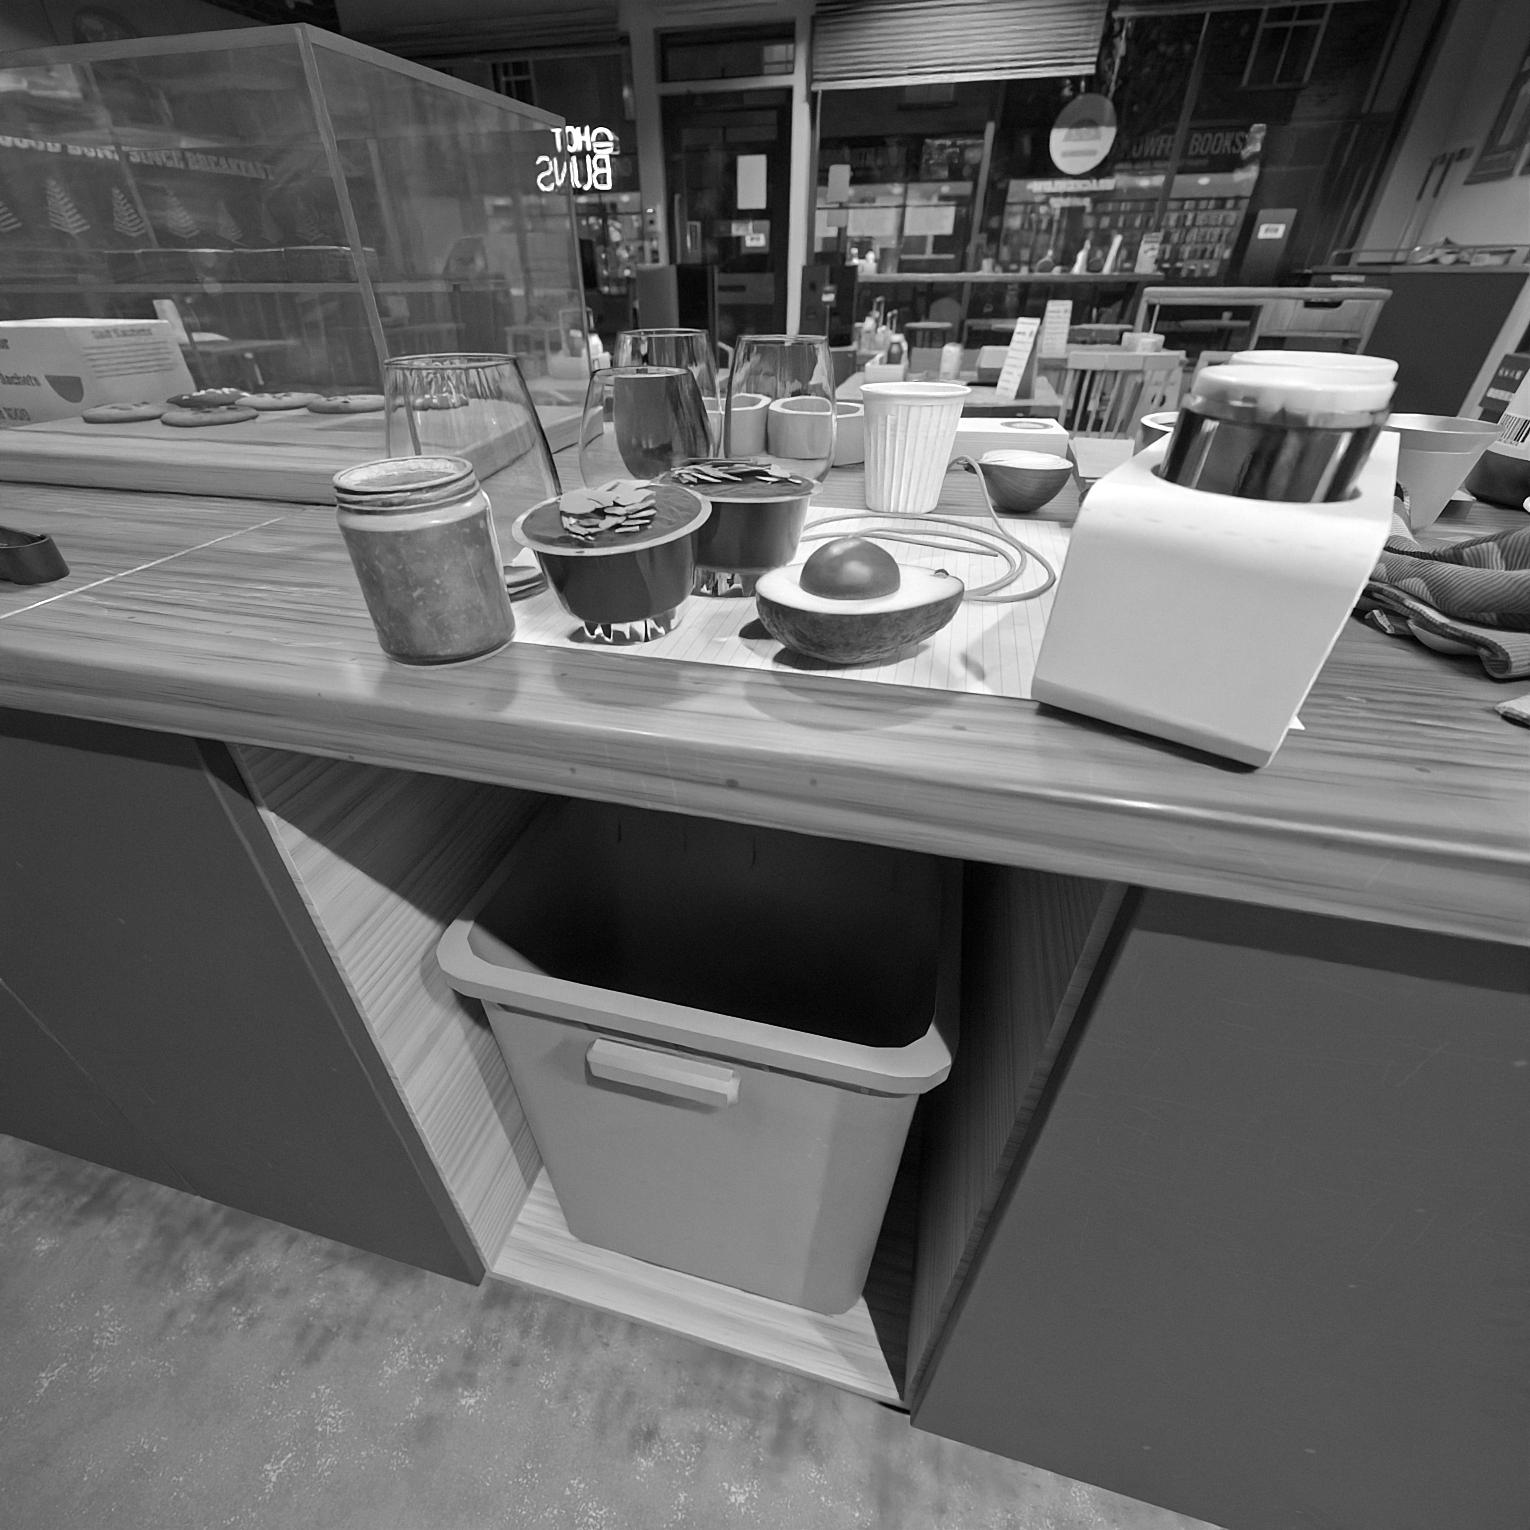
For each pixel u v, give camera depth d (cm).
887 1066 50.5
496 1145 82.9
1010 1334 56.8
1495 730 30.0
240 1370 87.5
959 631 38.3
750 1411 84.0
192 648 37.4
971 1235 53.7
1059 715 31.2
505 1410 84.3
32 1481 79.5
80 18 405.6
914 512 55.8
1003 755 28.7
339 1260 97.2
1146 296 374.6
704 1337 81.1
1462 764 28.0
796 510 39.1
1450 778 27.2
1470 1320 41.2
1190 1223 42.7
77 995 65.9
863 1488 78.7
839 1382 78.0
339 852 52.6
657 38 509.7
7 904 58.9
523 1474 79.8
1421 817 25.3
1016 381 220.7
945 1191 69.2
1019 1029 47.2
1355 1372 47.3
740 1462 80.5
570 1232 88.8
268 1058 63.1
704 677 34.4
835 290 346.8
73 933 58.9
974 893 81.4
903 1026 81.4
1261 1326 47.0
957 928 61.0
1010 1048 49.1
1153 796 26.4
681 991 93.1
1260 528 23.6
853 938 80.1
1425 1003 30.0
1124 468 28.2
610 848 81.6
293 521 56.5
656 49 510.7
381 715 33.2
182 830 46.3
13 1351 89.2
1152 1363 53.6
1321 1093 34.3
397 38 540.6
